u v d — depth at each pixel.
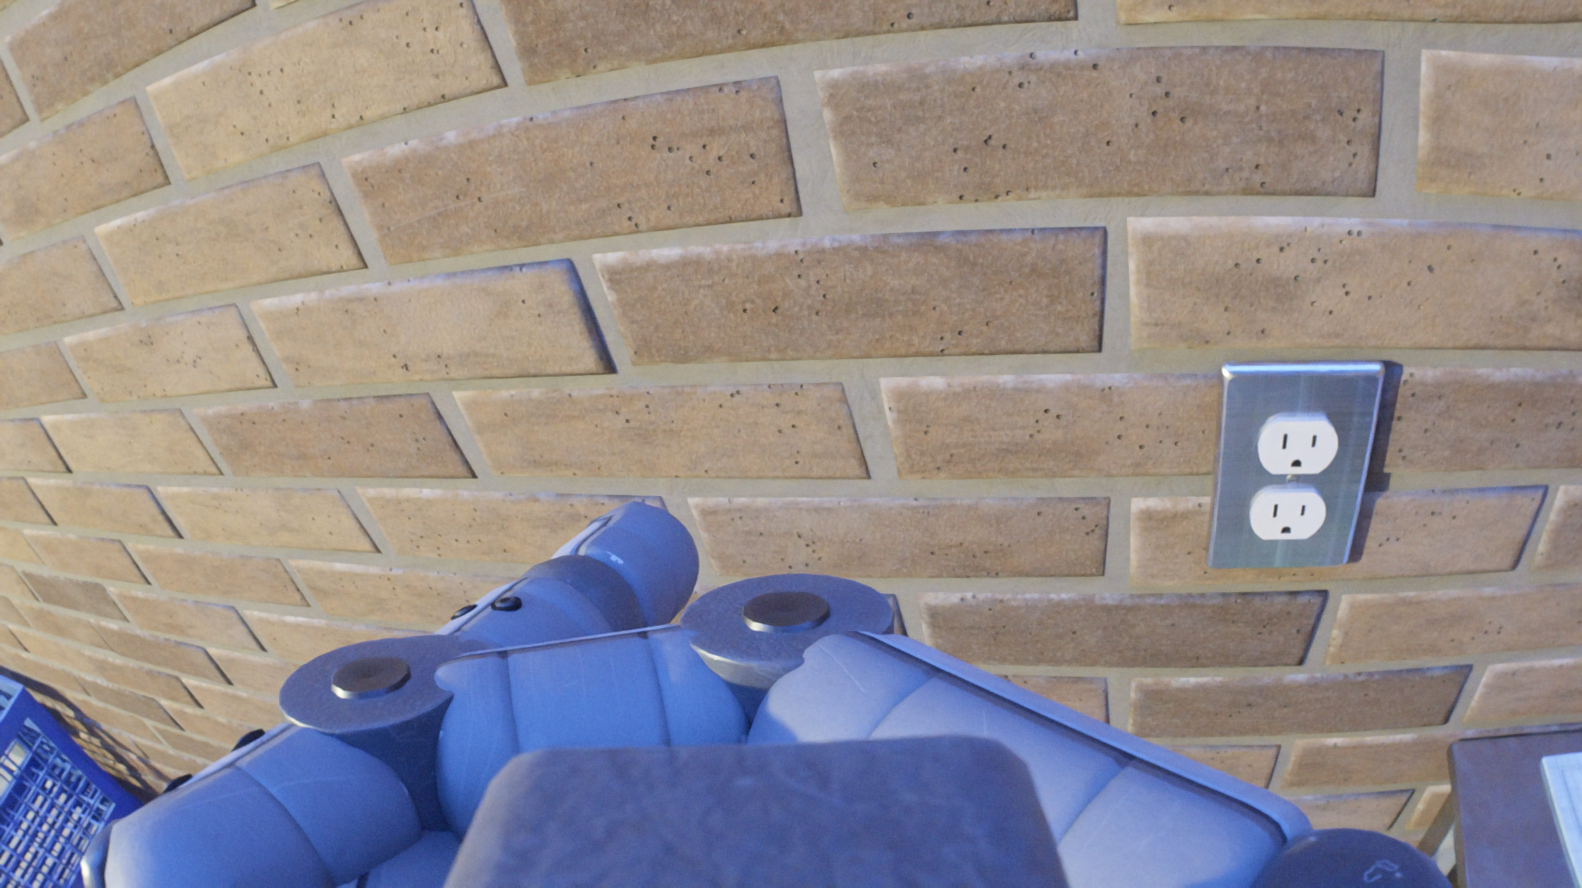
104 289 0.514
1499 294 0.310
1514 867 0.404
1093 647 0.496
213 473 0.605
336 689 0.073
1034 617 0.491
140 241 0.476
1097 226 0.350
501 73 0.367
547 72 0.360
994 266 0.370
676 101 0.358
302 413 0.534
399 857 0.067
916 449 0.438
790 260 0.391
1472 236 0.300
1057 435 0.414
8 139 0.452
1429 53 0.265
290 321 0.484
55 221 0.485
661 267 0.408
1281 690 0.485
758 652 0.077
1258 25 0.283
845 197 0.368
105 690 1.011
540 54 0.356
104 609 0.838
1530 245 0.293
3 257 0.525
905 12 0.315
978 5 0.306
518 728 0.073
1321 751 0.513
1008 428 0.418
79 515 0.715
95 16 0.381
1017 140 0.335
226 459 0.587
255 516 0.623
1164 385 0.384
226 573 0.692
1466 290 0.314
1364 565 0.414
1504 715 0.458
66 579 0.828
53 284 0.525
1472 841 0.425
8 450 0.691
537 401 0.479
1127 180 0.333
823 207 0.375
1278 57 0.287
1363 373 0.345
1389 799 0.531
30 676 1.144
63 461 0.668
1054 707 0.066
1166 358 0.378
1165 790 0.053
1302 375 0.354
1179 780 0.054
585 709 0.074
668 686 0.076
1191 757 0.543
